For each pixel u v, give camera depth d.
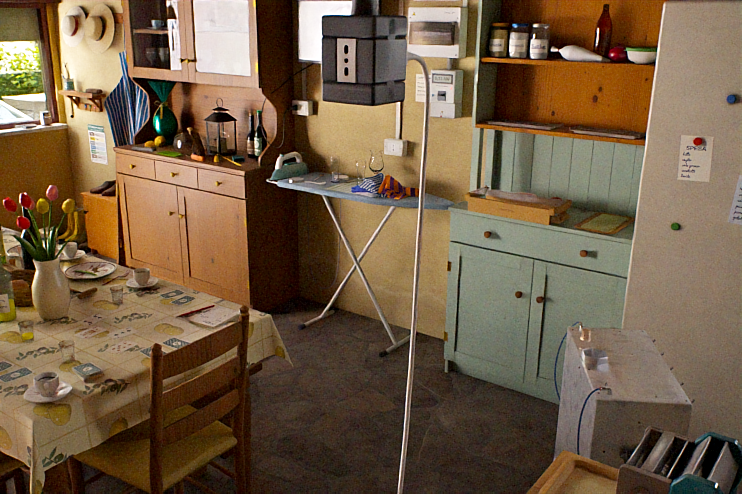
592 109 3.277
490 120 3.462
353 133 4.127
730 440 1.395
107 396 2.014
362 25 0.741
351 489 2.812
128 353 2.210
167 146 4.810
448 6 3.584
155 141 4.768
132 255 4.962
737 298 2.445
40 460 1.855
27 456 1.899
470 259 3.465
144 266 4.897
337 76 0.776
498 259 3.365
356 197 3.723
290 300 4.645
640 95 3.139
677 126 2.422
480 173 3.516
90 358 2.176
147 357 2.186
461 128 3.710
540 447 3.096
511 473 2.919
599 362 2.009
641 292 2.635
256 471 2.919
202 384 2.097
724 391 2.547
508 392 3.546
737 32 2.251
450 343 3.649
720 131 2.348
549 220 3.153
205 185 4.321
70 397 1.956
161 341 2.293
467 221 3.413
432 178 3.888
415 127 3.873
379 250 4.228
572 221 3.225
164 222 4.659
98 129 5.568
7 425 1.930
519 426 3.256
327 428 3.223
